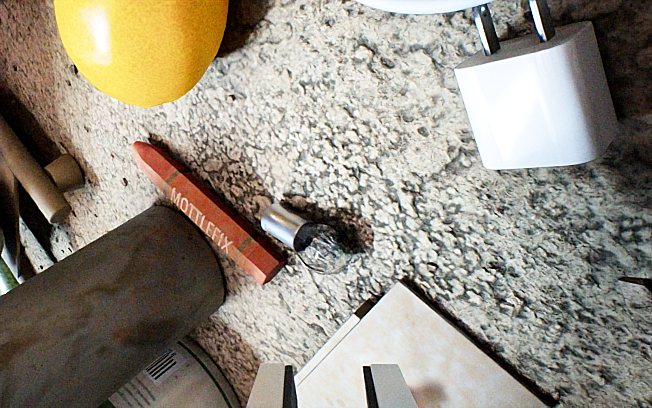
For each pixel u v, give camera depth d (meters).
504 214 0.165
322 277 0.245
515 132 0.127
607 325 0.154
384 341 0.210
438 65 0.162
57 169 0.418
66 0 0.186
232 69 0.236
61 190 0.420
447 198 0.178
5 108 0.514
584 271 0.153
